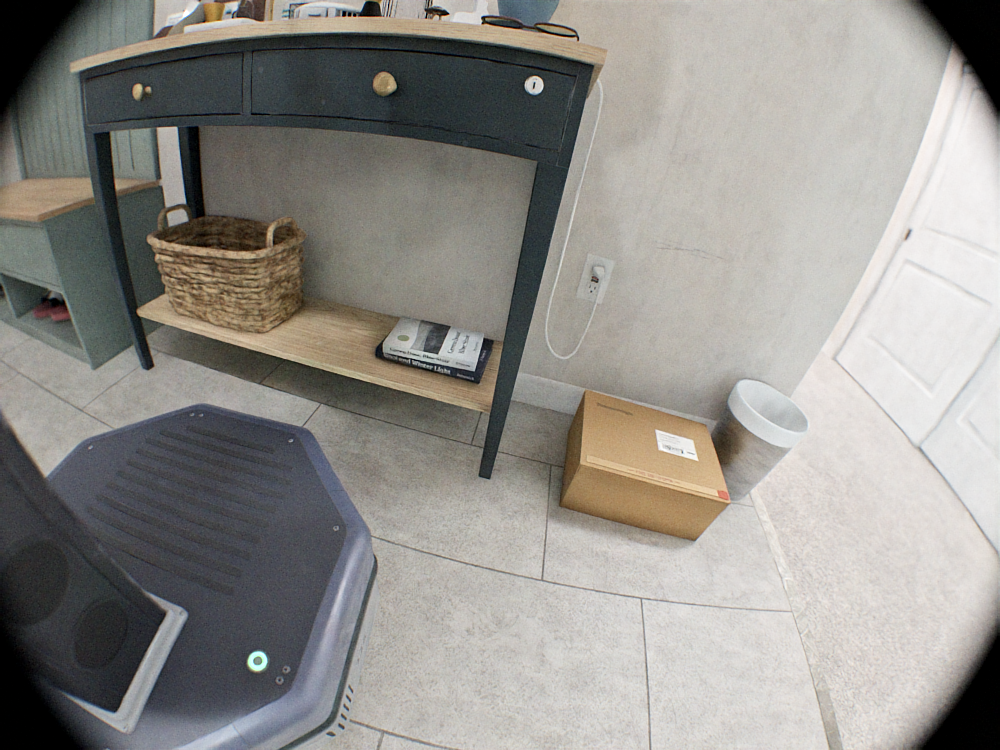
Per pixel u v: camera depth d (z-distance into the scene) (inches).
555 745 16.65
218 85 17.69
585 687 19.70
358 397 38.11
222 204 35.27
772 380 36.56
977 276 41.92
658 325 35.70
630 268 33.19
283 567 13.94
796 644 22.53
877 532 33.61
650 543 29.76
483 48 15.79
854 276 28.84
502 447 36.32
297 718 9.77
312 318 35.14
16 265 25.29
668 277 32.97
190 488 15.53
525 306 23.33
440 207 32.89
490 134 18.18
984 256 40.26
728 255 30.77
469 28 14.88
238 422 19.73
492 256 34.74
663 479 28.15
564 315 36.83
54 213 22.44
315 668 11.19
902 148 21.57
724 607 25.24
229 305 29.56
